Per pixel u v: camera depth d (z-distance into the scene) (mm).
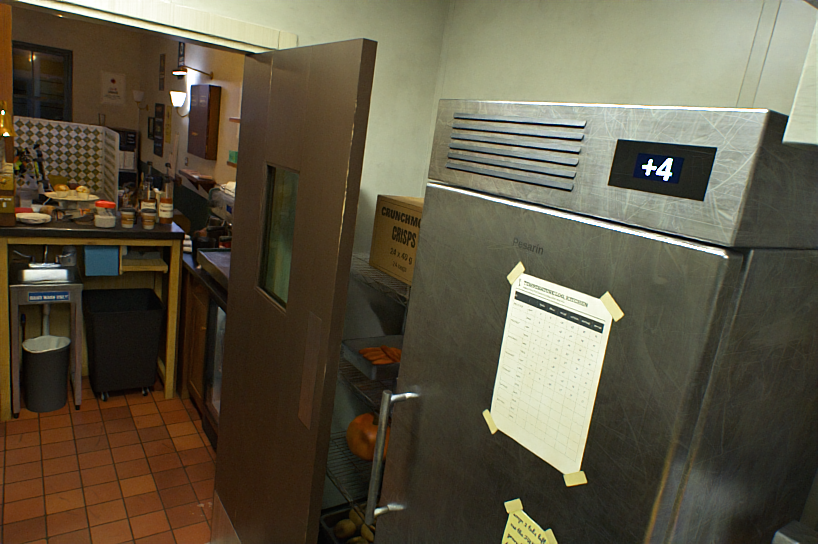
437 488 1191
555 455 924
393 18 2110
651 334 782
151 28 1677
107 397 3409
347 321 2359
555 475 927
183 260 3386
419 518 1247
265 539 1823
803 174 755
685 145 742
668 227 764
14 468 2706
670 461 766
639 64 1544
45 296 3033
